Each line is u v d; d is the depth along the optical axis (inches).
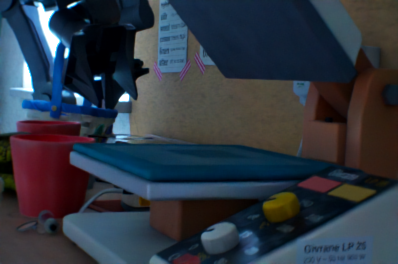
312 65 27.68
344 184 23.22
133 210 39.81
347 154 30.83
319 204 22.44
